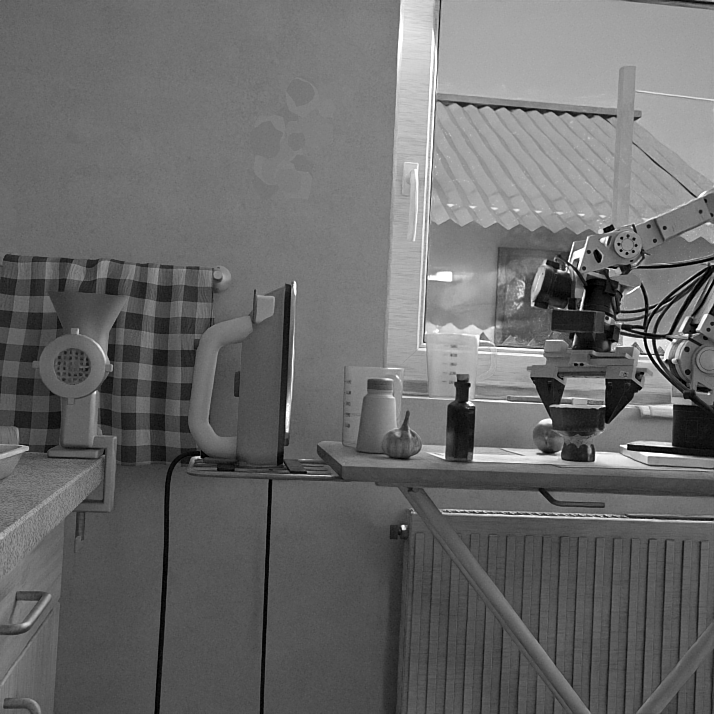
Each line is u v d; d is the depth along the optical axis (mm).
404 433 1321
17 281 1613
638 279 1496
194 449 1645
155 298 1642
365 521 1772
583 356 1443
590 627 1739
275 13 1758
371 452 1388
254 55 1752
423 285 1947
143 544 1716
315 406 1761
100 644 1705
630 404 1921
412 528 1695
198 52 1738
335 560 1764
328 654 1761
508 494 1811
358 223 1775
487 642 1708
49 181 1700
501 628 1716
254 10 1752
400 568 1781
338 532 1765
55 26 1704
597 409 1402
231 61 1746
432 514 1382
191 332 1643
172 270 1648
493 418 1808
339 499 1766
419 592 1692
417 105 1935
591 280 1485
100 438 1320
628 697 1744
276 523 1750
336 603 1764
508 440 1811
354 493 1770
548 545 1726
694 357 1470
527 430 1817
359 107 1778
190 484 1729
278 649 1748
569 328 1394
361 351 1774
